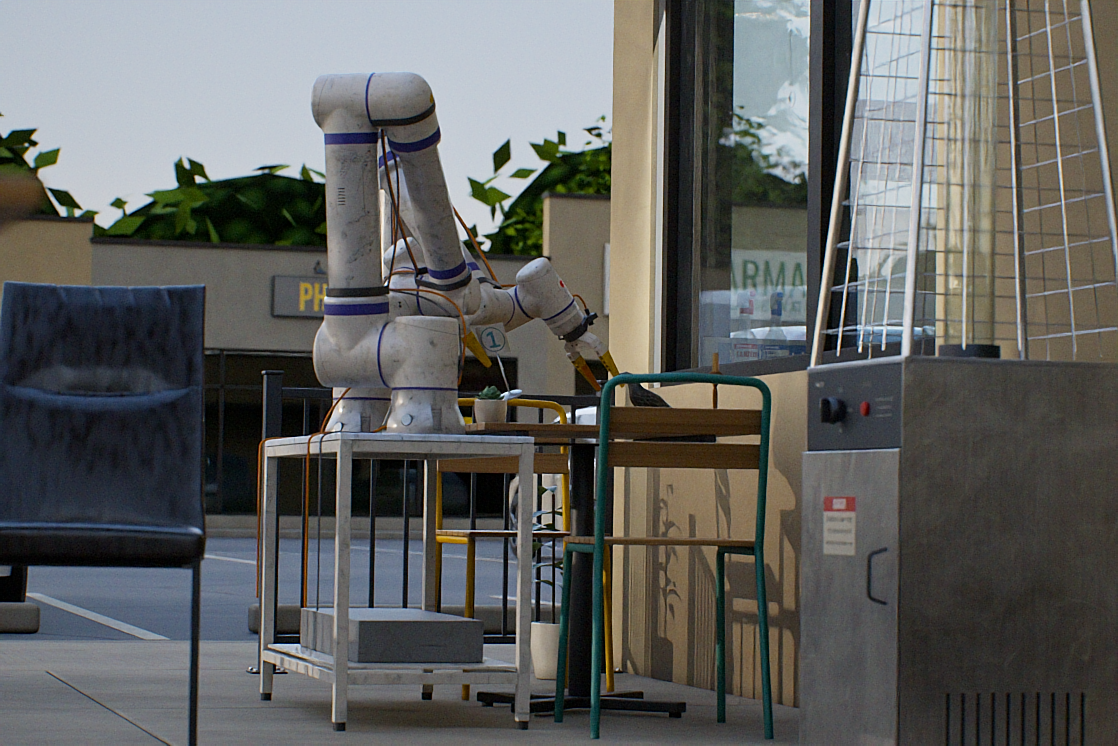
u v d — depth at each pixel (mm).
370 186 6644
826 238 7446
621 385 7353
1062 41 6001
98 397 5227
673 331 8686
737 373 8038
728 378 6402
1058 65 6016
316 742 6124
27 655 9308
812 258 7493
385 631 6609
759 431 6455
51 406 5209
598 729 6326
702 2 8757
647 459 6417
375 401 7295
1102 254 5795
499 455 6786
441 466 7936
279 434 8570
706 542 6459
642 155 8828
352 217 6631
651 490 8644
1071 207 5938
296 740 6167
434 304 6924
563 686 6789
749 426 6449
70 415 5201
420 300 6931
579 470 7148
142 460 5179
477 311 6953
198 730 6393
